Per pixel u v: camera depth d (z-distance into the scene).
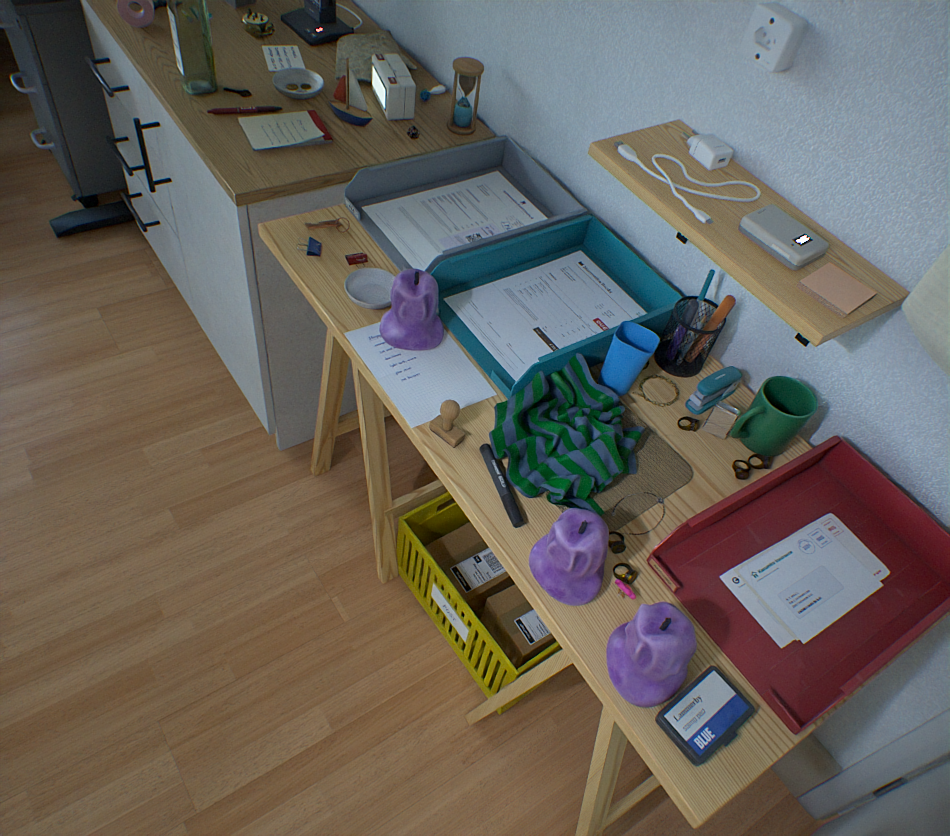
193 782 1.400
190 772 1.409
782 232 0.976
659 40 1.150
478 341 1.188
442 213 1.379
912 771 1.260
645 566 0.977
